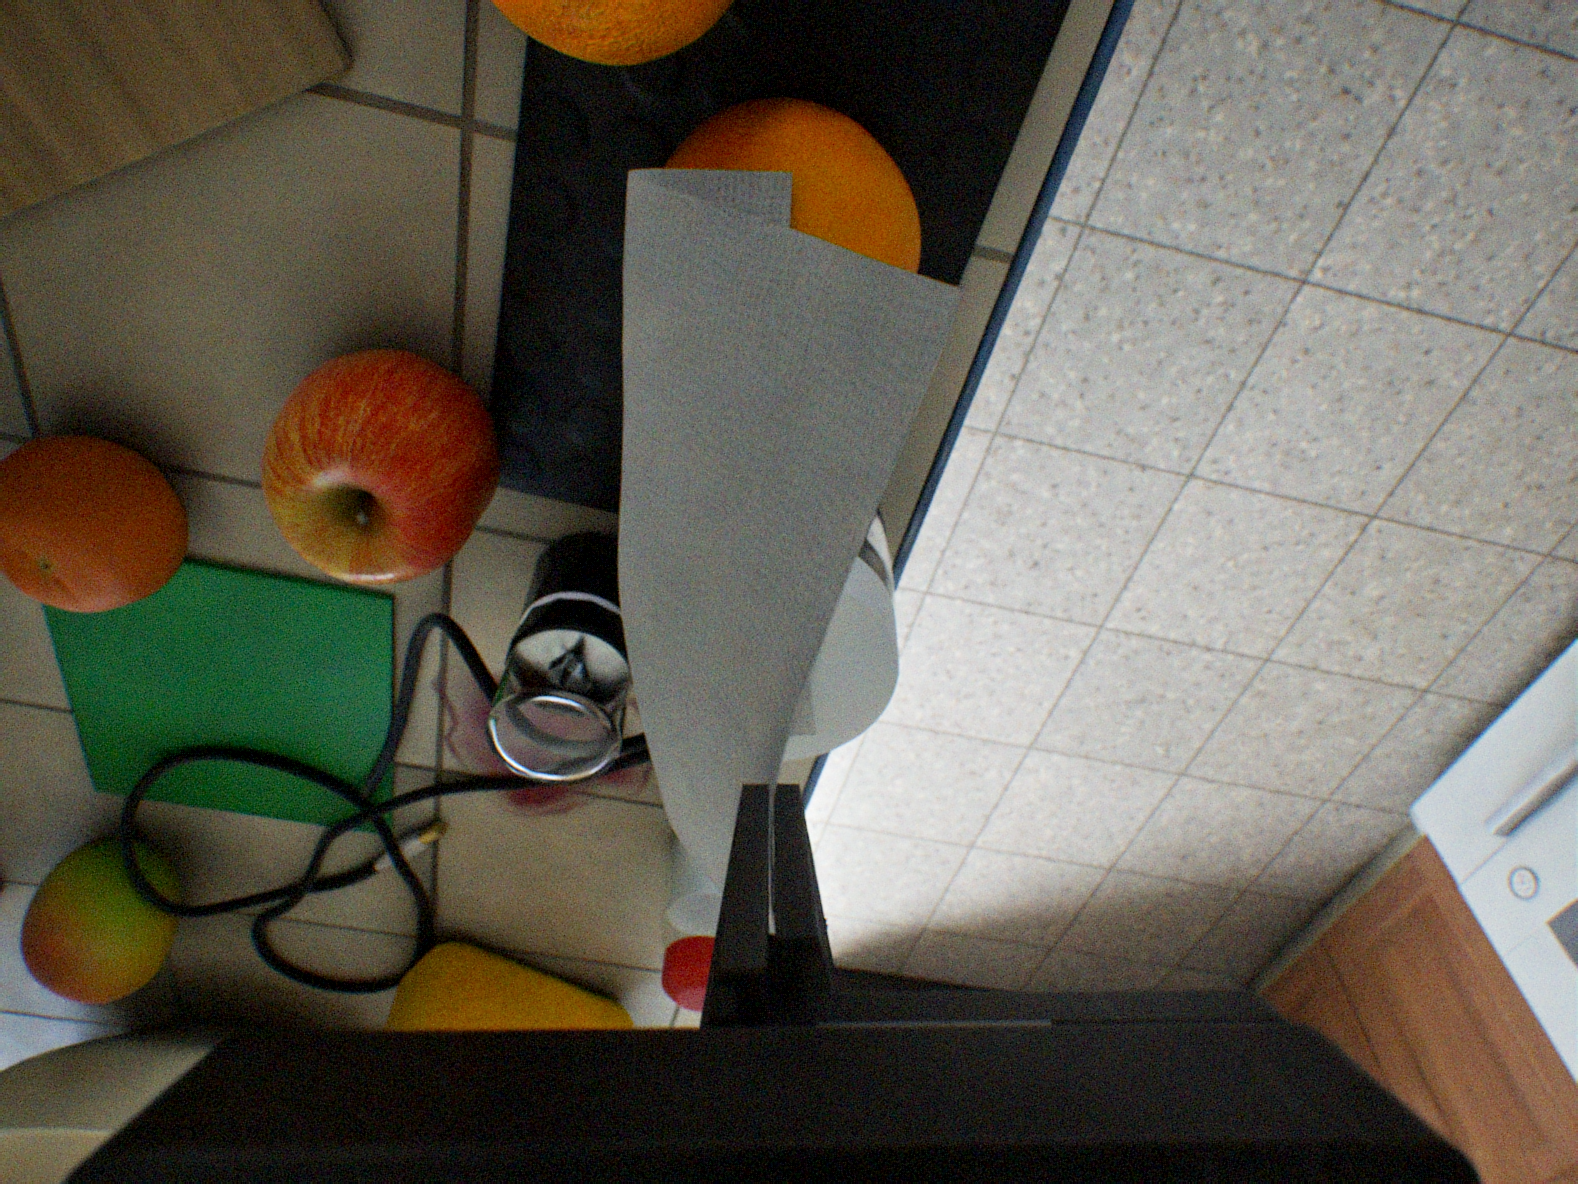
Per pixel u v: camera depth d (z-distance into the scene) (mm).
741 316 193
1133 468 1445
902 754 1829
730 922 108
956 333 339
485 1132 72
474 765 478
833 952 2238
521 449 366
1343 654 1665
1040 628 1636
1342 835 1961
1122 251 1249
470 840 514
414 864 528
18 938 576
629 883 536
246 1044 85
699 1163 70
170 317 339
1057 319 1305
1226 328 1310
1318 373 1349
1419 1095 1739
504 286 328
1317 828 1949
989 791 1891
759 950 100
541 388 351
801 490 171
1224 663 1680
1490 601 1591
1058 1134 71
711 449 201
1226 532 1513
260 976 598
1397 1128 72
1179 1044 84
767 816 153
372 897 547
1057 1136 71
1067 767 1846
